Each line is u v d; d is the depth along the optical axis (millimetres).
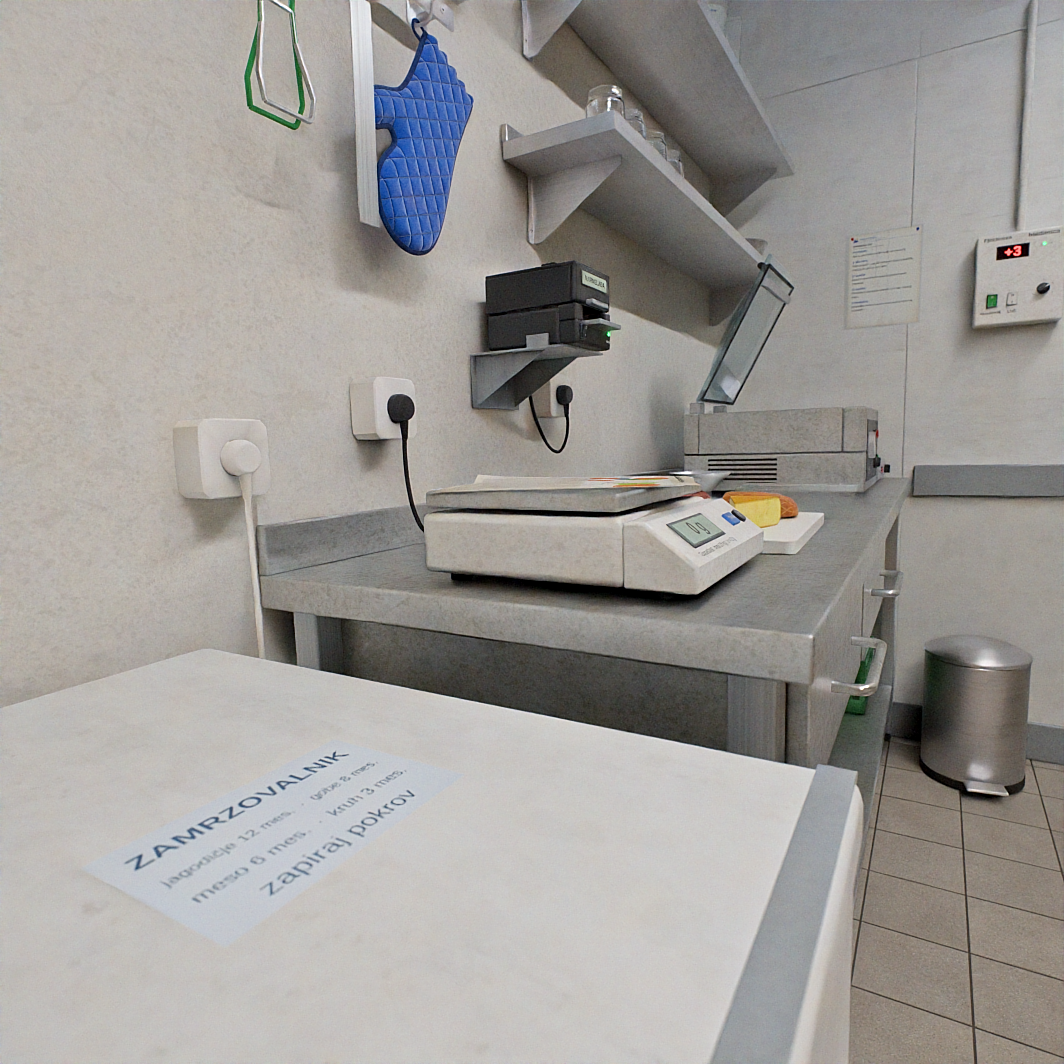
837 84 2233
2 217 581
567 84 1421
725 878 306
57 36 611
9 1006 246
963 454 2184
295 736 471
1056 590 2106
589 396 1565
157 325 699
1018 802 1928
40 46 600
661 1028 229
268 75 801
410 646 780
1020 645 2171
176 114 708
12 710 536
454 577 749
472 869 318
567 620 604
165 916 291
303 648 816
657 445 1956
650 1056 218
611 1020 232
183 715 515
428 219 945
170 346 711
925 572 2279
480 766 419
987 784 1949
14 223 588
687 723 621
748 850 326
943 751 2029
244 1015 239
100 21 641
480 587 706
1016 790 1973
